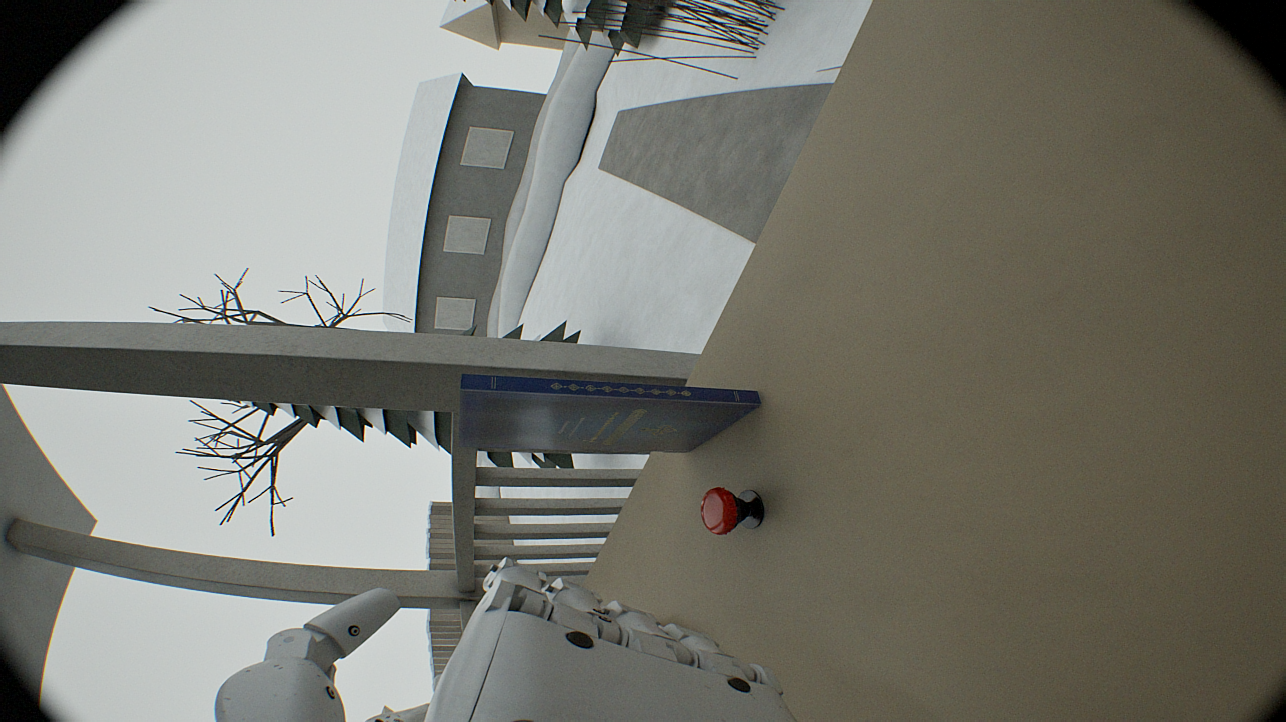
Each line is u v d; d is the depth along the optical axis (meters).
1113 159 0.128
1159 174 0.110
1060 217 0.161
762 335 0.391
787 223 0.363
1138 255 0.129
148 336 0.454
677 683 0.084
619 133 4.795
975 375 0.210
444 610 7.425
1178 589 0.101
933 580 0.214
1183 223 0.107
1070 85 0.132
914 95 0.227
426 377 0.593
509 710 0.056
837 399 0.304
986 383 0.204
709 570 0.433
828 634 0.276
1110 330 0.145
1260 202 0.073
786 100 1.848
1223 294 0.098
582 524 1.018
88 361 0.399
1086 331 0.156
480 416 0.351
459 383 0.614
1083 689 0.118
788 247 0.362
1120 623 0.118
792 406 0.348
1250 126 0.061
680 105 3.112
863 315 0.286
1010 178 0.181
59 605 0.656
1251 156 0.068
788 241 0.362
